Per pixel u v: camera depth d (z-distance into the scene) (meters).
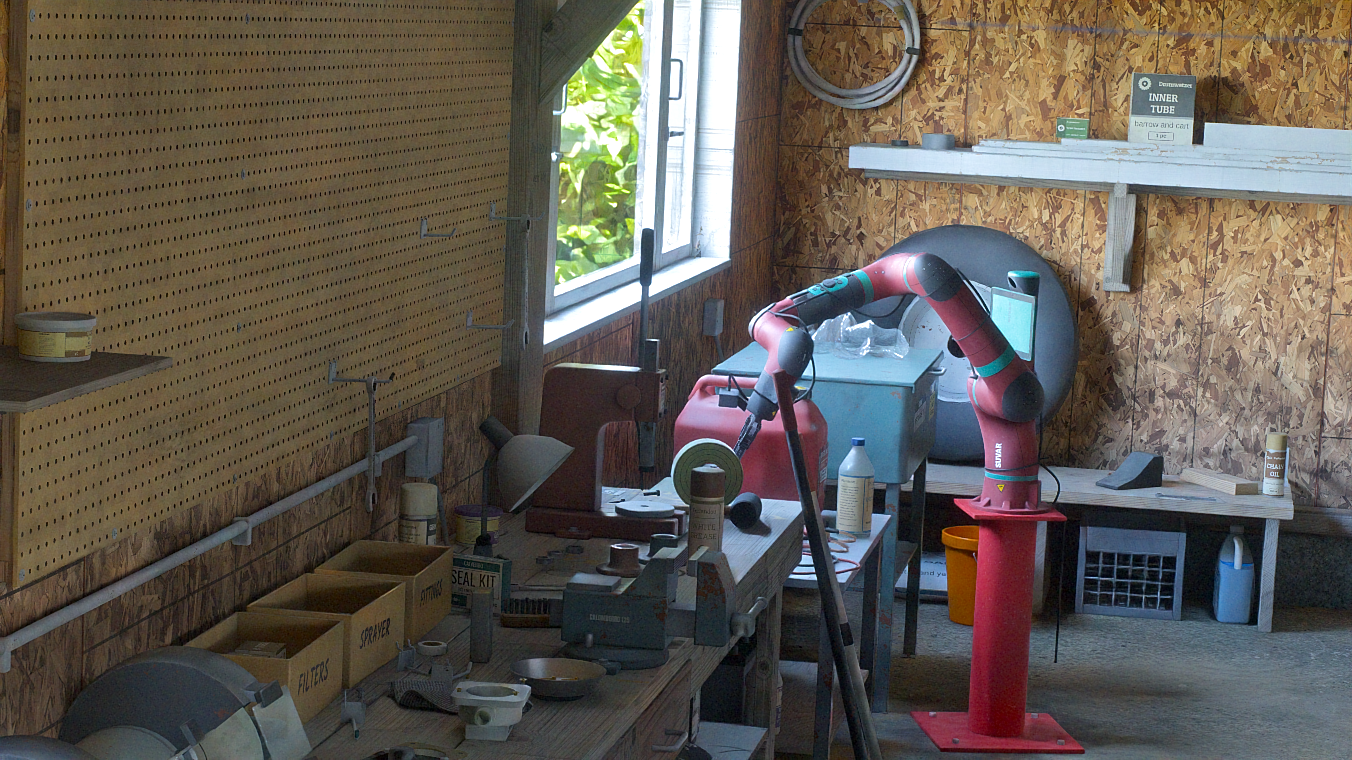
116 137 3.771
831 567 6.260
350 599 4.684
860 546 6.898
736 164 8.845
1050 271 9.346
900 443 7.574
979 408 7.316
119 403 3.847
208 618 4.336
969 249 9.377
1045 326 9.315
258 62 4.308
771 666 6.232
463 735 4.166
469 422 5.811
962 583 8.822
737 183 8.889
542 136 6.007
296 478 4.716
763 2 9.147
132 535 4.000
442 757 3.742
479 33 5.578
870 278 7.136
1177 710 7.872
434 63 5.275
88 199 3.691
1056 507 9.548
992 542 7.388
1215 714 7.846
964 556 8.799
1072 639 8.722
